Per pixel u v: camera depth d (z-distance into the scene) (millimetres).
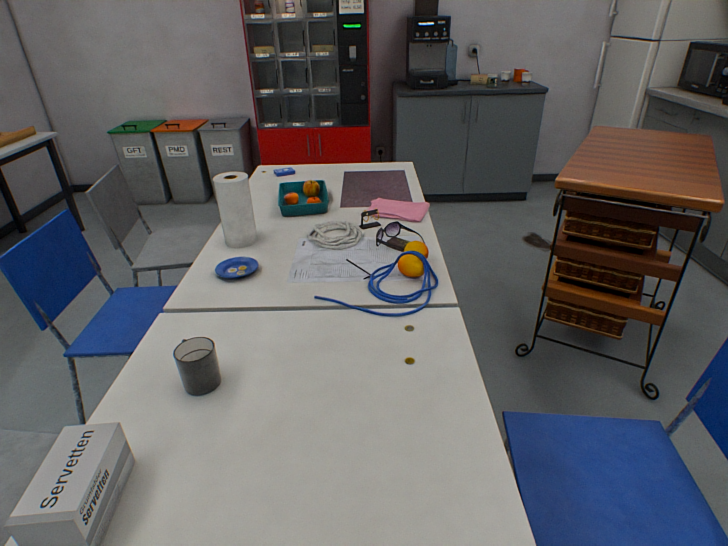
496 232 3304
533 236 3230
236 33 3641
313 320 1171
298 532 696
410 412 897
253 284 1333
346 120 3571
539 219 3485
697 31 3039
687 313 2393
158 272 2484
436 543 677
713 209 1392
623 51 3402
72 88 3846
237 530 701
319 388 960
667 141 1968
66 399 1963
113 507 727
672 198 1436
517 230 3325
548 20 3593
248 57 3350
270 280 1351
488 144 3545
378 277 1350
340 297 1262
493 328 2322
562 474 1082
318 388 960
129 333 1604
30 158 3748
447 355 1041
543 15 3576
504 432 1755
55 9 3560
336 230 1646
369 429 863
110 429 752
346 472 784
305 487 761
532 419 1228
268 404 924
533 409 1851
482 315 2422
